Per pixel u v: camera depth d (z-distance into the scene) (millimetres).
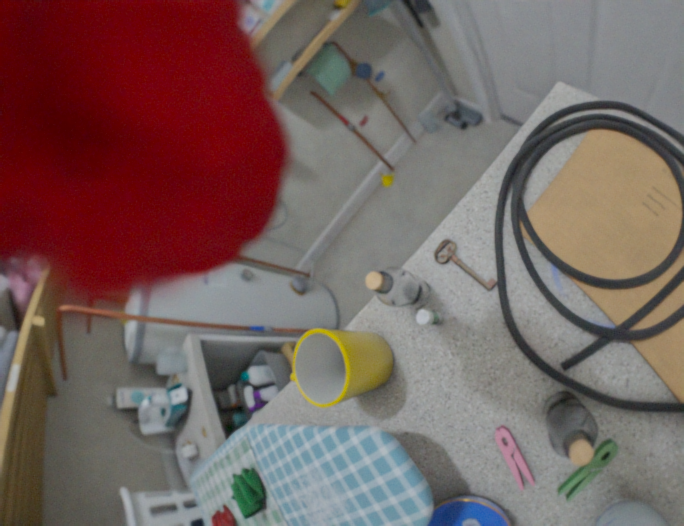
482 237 260
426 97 1264
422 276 296
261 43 722
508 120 1084
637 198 156
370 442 194
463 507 191
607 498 114
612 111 177
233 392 866
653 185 145
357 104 1110
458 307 261
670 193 132
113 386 696
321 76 860
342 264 1568
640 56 298
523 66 701
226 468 318
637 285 145
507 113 1061
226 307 925
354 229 1570
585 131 199
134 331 651
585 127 192
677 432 94
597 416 148
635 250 154
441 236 291
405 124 1335
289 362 1009
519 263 230
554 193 213
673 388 106
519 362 209
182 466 633
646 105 383
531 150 238
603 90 483
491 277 246
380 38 910
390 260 1367
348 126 1124
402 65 1058
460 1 591
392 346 299
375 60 982
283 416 384
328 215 1523
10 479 157
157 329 705
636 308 146
